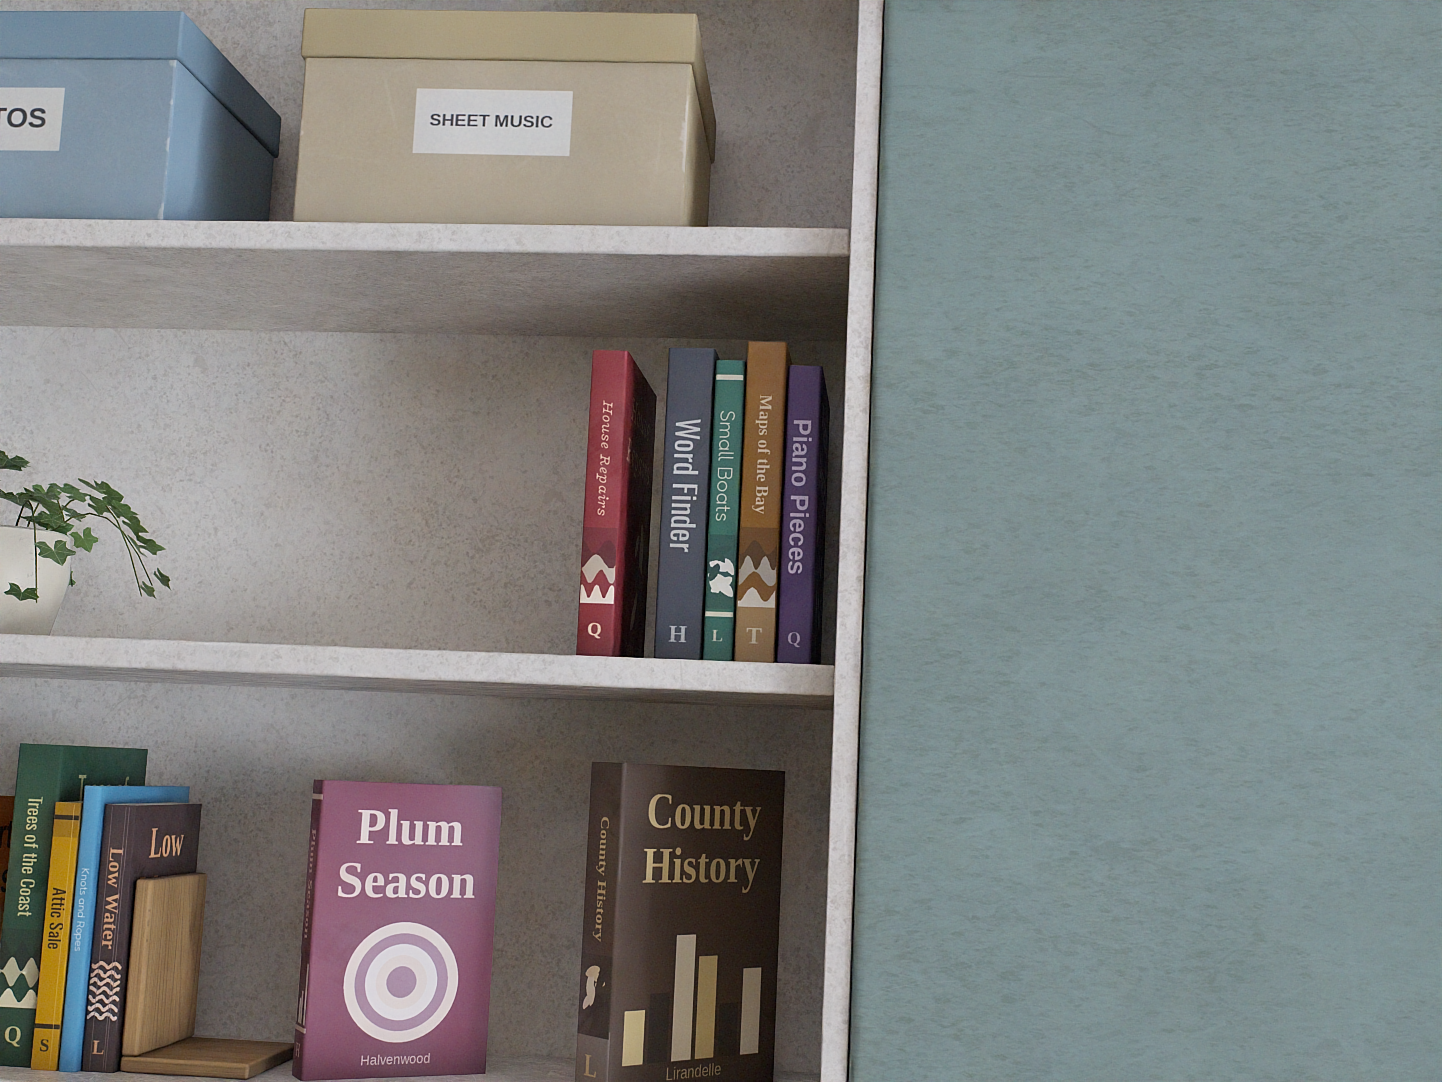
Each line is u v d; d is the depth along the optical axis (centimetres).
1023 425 122.4
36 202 138.0
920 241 124.9
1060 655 120.0
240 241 134.0
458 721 153.2
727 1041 137.2
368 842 135.8
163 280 144.1
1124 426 121.7
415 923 136.9
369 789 136.3
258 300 149.1
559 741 152.1
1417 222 121.5
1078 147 124.7
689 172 136.4
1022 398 122.7
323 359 158.9
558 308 147.2
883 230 125.3
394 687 143.3
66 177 138.0
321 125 135.9
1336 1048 114.9
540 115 134.8
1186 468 120.9
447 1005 137.4
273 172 161.8
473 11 136.1
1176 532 120.4
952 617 121.1
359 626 155.2
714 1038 136.3
